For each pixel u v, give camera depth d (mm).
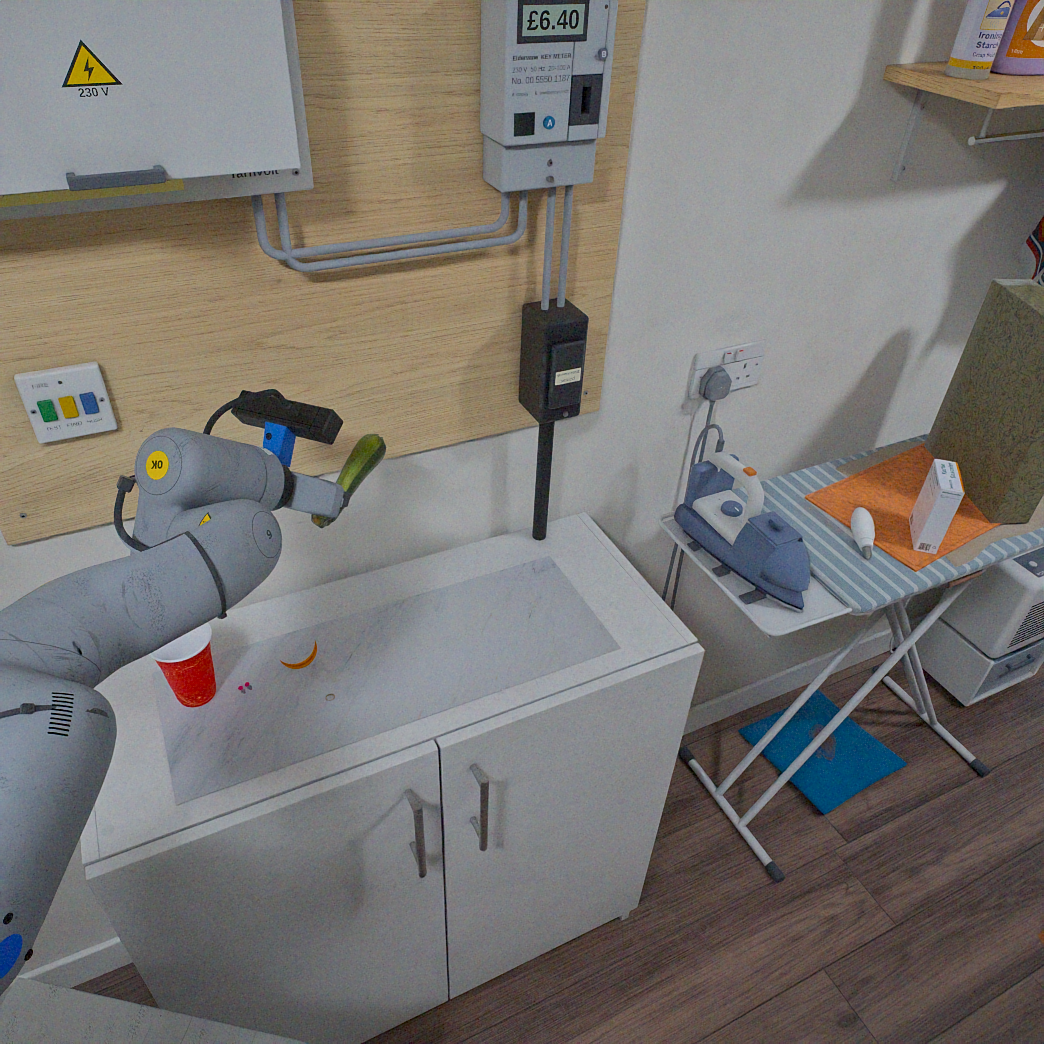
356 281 1022
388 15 867
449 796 1125
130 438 1011
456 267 1071
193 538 657
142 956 1027
